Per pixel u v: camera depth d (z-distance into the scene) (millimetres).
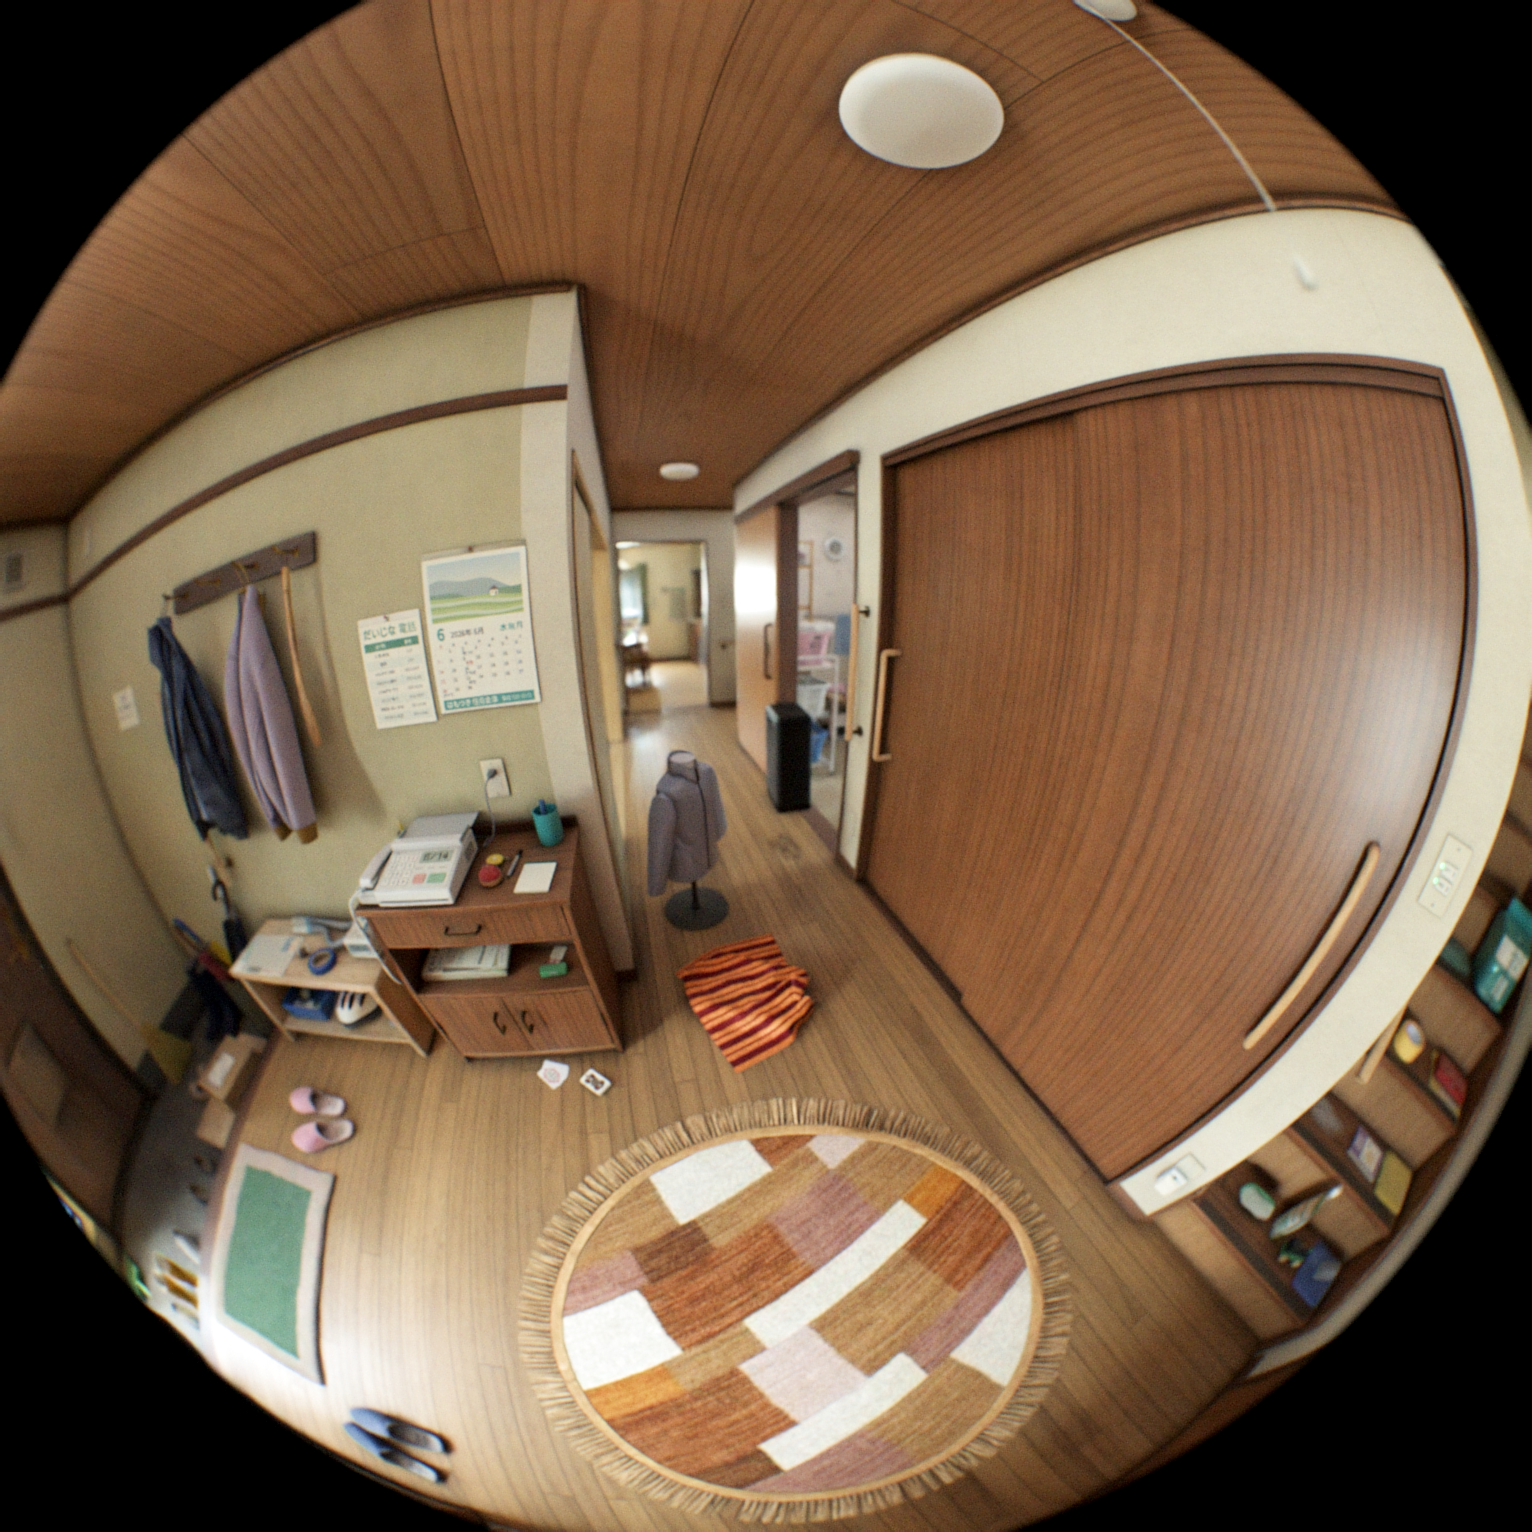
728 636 4914
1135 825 714
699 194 427
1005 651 1106
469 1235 469
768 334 1059
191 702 562
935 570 1343
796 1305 425
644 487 3244
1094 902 815
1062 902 915
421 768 1014
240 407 414
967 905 1345
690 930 1767
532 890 905
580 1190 695
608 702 3865
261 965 713
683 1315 392
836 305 868
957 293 710
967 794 1332
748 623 3274
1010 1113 865
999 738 1172
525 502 891
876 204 436
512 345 713
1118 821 759
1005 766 1156
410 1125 721
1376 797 195
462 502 835
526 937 918
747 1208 695
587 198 387
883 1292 433
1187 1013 512
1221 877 500
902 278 695
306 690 817
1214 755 527
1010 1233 504
